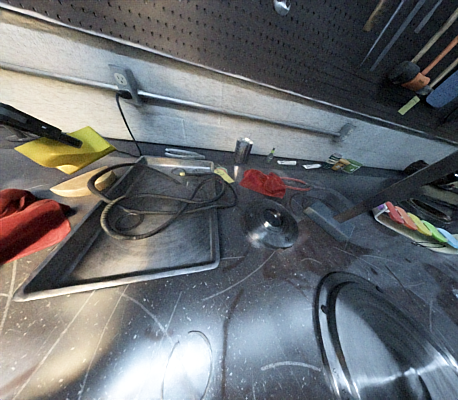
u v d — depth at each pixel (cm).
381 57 42.1
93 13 29.4
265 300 21.5
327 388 15.9
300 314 21.0
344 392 15.3
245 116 54.0
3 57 33.2
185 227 28.6
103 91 41.6
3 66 33.3
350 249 33.9
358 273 28.9
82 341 14.9
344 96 54.1
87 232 22.4
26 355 13.6
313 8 34.0
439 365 18.8
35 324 15.1
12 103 40.4
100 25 30.8
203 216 32.0
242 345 17.2
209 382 14.4
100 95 42.3
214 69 40.5
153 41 34.1
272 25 35.2
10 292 16.6
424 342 20.6
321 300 22.4
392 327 21.3
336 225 34.8
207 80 43.7
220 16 33.6
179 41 34.8
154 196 32.0
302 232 35.1
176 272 19.0
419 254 37.8
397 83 49.7
